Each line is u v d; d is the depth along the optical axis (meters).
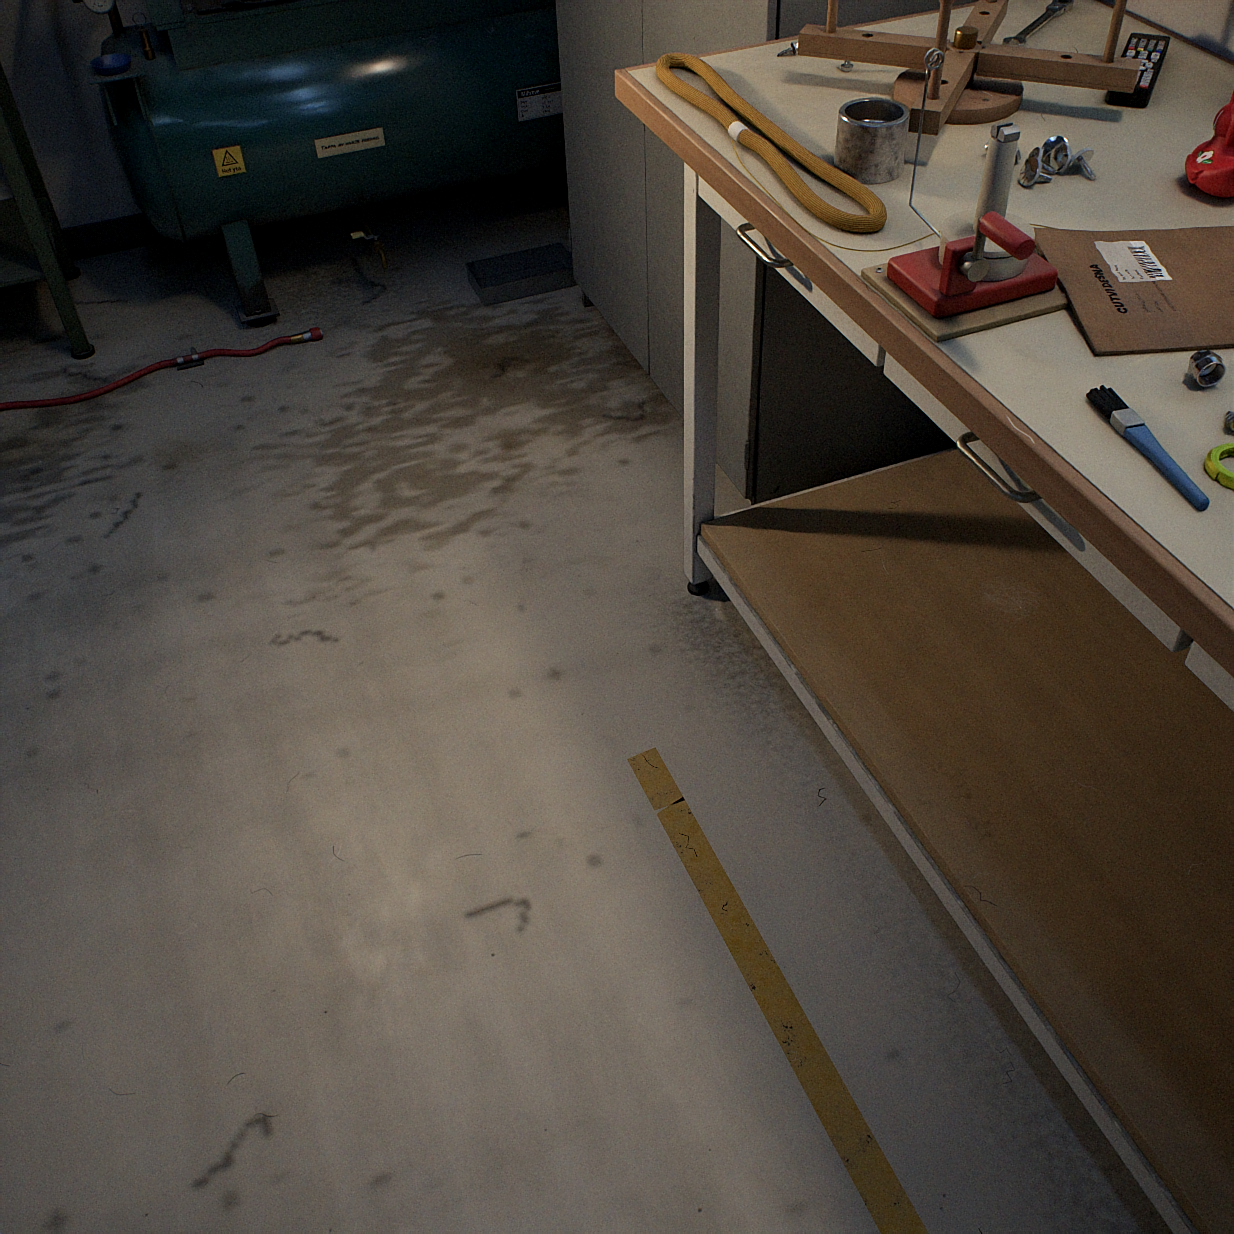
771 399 2.153
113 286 3.097
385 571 2.289
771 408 2.167
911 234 1.263
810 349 2.115
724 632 2.144
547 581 2.254
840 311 1.409
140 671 2.126
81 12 2.868
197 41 2.569
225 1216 1.471
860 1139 1.509
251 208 2.773
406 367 2.783
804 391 2.170
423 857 1.829
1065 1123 1.514
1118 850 1.592
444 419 2.632
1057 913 1.529
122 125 2.601
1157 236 1.230
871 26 1.688
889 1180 1.473
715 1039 1.609
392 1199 1.478
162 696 2.082
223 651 2.154
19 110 2.948
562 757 1.956
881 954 1.688
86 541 2.383
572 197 2.728
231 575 2.297
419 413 2.651
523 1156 1.509
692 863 1.804
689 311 1.834
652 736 1.981
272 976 1.697
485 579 2.264
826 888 1.766
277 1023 1.647
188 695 2.082
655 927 1.731
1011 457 1.032
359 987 1.681
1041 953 1.491
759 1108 1.541
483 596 2.231
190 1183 1.500
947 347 1.111
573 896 1.772
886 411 2.277
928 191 1.331
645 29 2.104
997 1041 1.593
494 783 1.924
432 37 2.722
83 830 1.887
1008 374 1.076
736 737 1.973
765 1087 1.560
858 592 1.955
